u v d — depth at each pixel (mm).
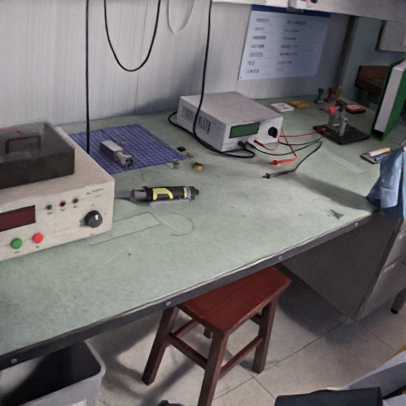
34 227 800
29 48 1171
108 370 1564
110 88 1393
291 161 1352
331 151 1468
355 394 376
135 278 828
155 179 1141
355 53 2061
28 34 1149
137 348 1672
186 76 1546
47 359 1335
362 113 1889
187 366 1635
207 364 1317
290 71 1841
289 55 1790
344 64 1977
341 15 1866
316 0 1287
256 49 1668
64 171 836
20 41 1145
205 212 1048
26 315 709
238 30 1577
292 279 2148
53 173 824
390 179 1097
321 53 1902
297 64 1845
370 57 2152
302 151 1428
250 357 1712
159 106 1543
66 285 784
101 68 1338
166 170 1189
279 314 1935
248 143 1340
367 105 2199
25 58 1178
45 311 724
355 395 375
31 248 818
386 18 1622
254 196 1143
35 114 1282
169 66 1483
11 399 1313
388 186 1103
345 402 375
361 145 1563
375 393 367
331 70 2011
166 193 1052
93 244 891
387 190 1106
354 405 369
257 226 1031
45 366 1342
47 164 806
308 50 1843
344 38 1955
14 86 1200
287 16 1675
